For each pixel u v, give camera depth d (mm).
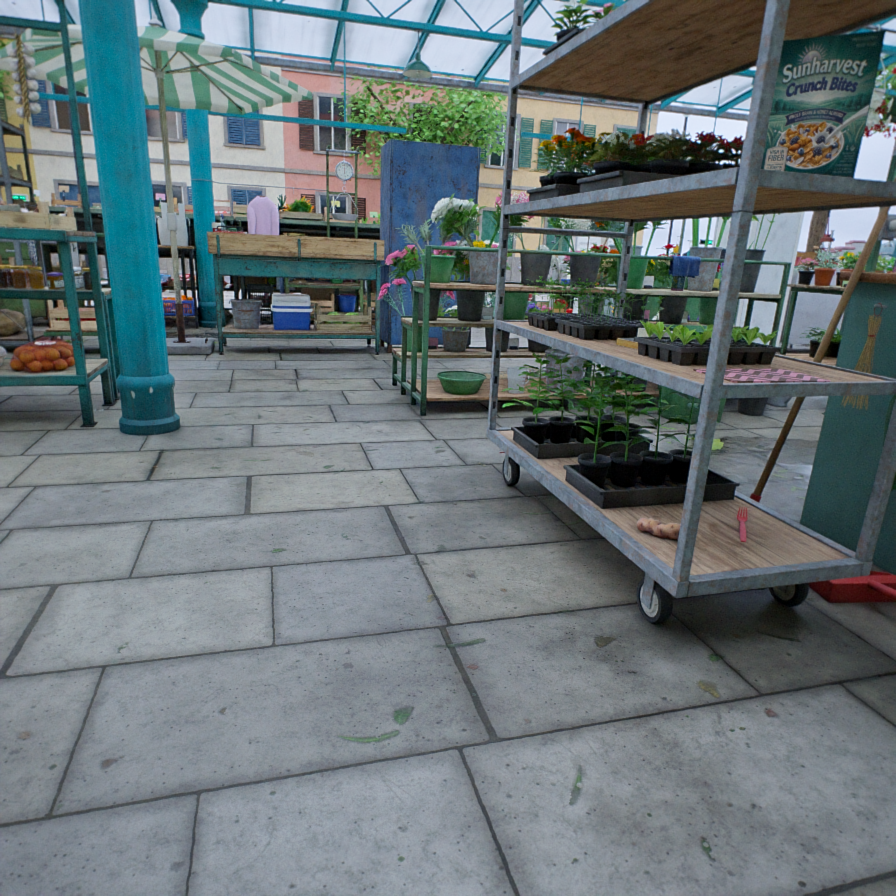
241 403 3801
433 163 5508
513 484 2596
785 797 1139
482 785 1137
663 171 1753
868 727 1324
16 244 4840
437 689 1382
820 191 1279
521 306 4074
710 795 1136
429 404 3982
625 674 1459
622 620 1679
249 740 1216
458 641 1556
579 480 2005
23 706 1279
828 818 1099
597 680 1434
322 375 4745
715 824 1078
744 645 1591
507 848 1018
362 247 5469
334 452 2961
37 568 1812
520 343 6984
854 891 972
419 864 985
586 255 3672
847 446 2135
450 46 8708
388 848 1009
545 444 2305
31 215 2881
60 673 1380
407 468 2786
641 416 3912
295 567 1881
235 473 2633
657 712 1341
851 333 2102
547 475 2127
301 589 1762
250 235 5208
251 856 986
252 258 5288
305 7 6539
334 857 990
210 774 1135
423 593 1769
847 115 1367
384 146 5632
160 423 3113
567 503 1975
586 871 985
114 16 2603
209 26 8172
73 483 2450
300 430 3293
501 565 1949
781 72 1406
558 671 1460
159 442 2995
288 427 3338
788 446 3393
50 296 3485
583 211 2244
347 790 1114
